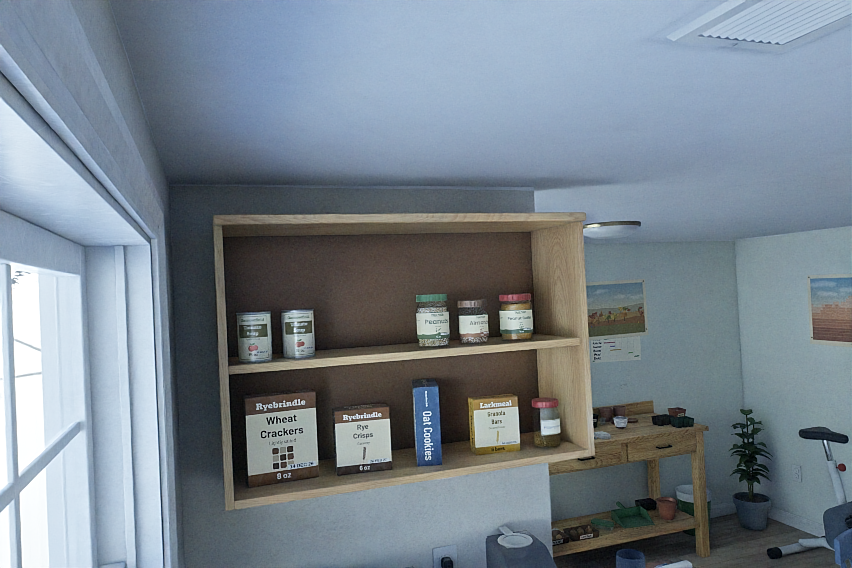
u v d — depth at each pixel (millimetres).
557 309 1724
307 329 1458
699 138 1324
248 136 1132
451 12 666
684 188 2046
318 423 1634
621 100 1019
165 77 817
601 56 817
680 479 4788
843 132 1333
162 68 785
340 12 653
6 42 239
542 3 655
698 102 1052
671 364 4794
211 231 1572
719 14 688
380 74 844
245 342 1397
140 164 666
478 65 828
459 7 655
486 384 1789
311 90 896
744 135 1316
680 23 723
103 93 428
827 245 4277
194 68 790
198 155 1260
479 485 1781
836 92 1032
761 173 1818
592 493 4540
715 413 4913
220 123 1040
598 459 3935
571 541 4001
